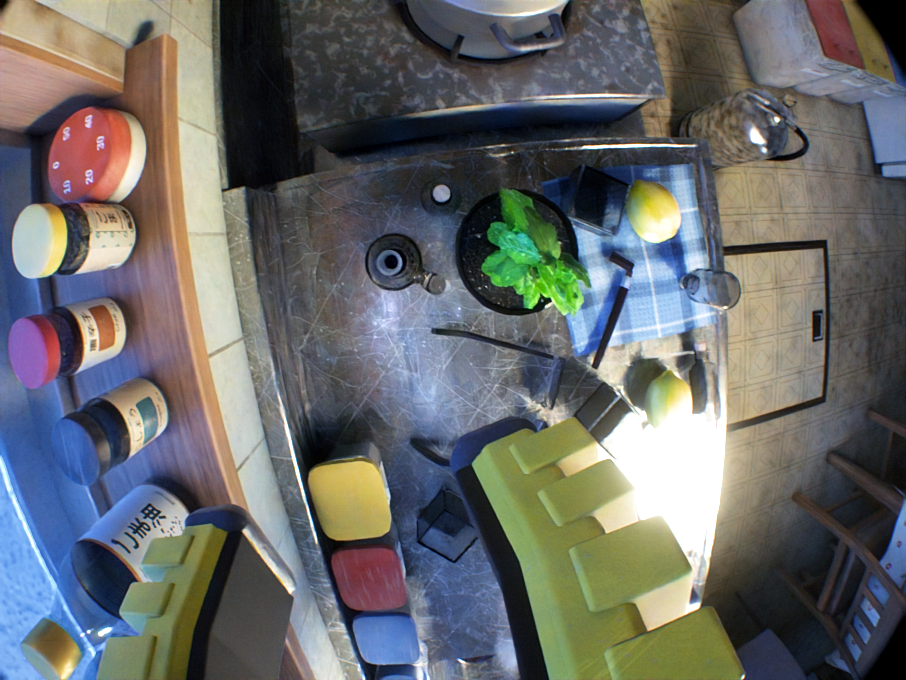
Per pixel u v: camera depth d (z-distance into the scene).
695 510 0.606
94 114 0.228
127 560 0.218
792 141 1.236
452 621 0.637
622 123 0.674
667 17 1.171
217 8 0.396
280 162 0.619
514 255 0.333
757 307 1.346
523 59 0.485
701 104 1.228
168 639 0.051
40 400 0.293
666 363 0.565
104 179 0.241
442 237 0.539
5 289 0.271
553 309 0.553
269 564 0.077
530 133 0.680
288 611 0.076
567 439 0.066
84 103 0.250
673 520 0.608
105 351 0.265
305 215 0.533
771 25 0.962
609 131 0.677
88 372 0.302
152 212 0.281
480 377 0.568
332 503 0.507
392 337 0.559
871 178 1.241
